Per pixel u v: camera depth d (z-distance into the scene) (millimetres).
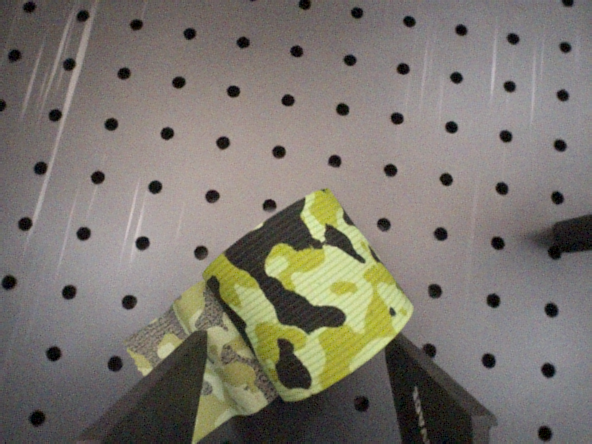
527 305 173
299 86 187
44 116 181
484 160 184
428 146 184
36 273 169
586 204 182
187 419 118
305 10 193
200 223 175
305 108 185
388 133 184
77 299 168
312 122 184
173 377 105
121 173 177
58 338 165
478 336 171
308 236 121
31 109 181
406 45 192
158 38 189
